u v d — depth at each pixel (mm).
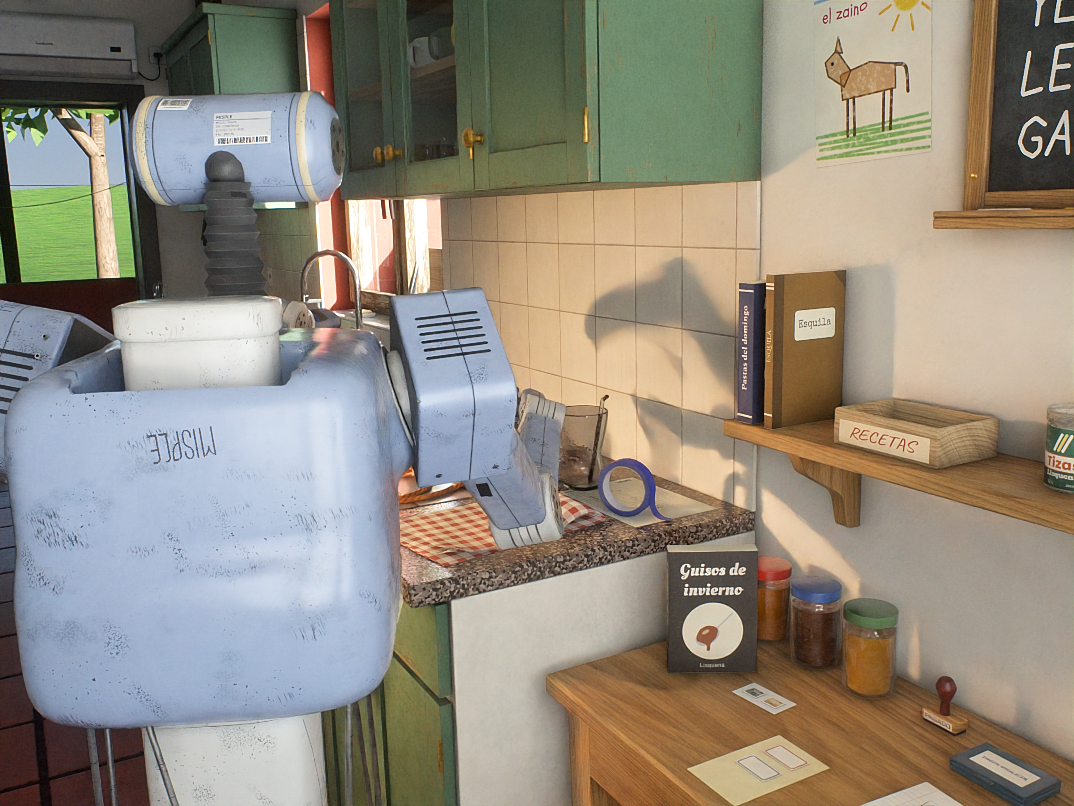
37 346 980
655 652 1518
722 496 1753
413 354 1006
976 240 1254
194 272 5503
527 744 1524
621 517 1671
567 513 1625
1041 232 1175
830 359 1451
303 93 1007
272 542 808
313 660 814
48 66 4872
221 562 802
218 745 881
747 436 1444
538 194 2218
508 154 1641
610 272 1993
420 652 1497
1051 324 1177
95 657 793
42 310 1003
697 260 1742
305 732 907
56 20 4826
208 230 996
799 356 1419
